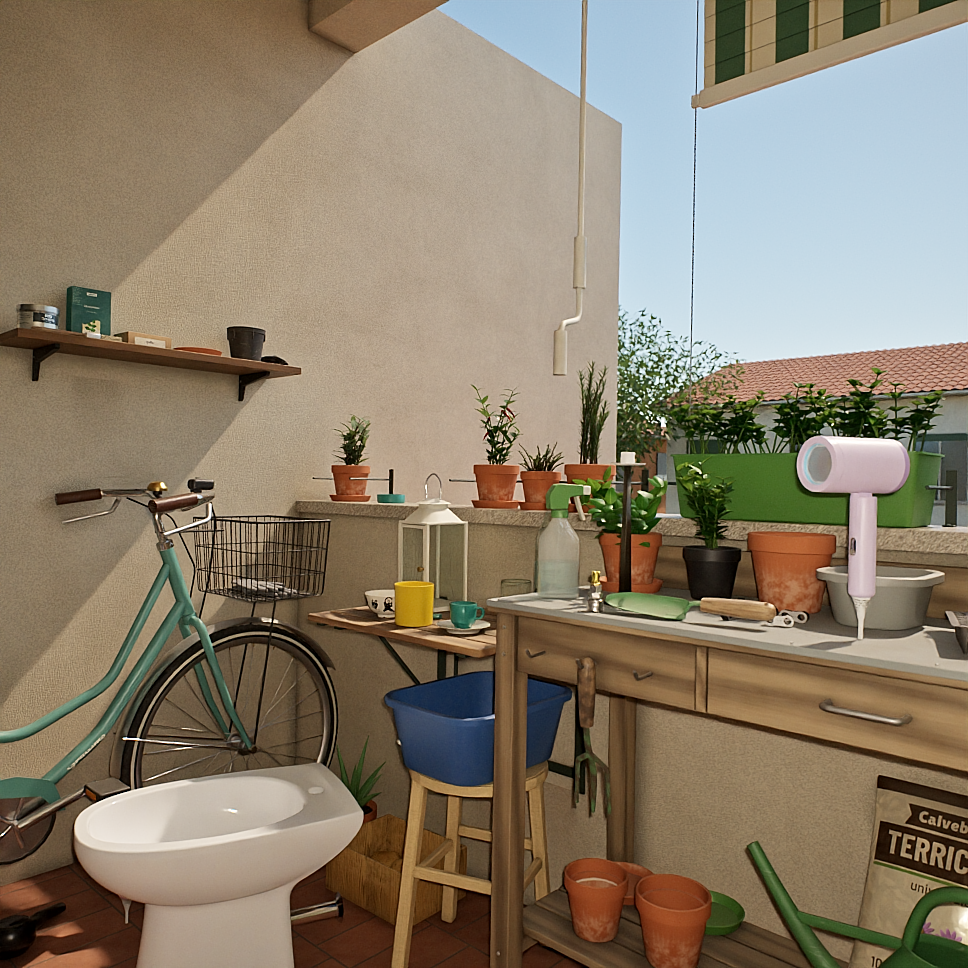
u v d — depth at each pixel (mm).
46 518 2140
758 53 1872
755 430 1733
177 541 2410
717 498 1516
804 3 1797
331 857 1624
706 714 1701
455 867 1927
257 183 2589
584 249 1742
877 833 1404
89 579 2224
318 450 2779
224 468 2519
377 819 2224
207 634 2088
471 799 2164
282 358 2493
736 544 1659
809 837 1552
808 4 1792
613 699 1784
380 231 2967
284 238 2666
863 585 1148
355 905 2013
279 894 1607
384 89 2971
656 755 1781
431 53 3142
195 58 2428
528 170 3587
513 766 1483
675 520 1739
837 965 1202
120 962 1758
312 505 2648
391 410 3020
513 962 1492
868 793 1480
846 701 1085
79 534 2203
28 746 2117
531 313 3618
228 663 2540
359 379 2906
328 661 2449
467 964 1775
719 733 1680
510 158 3496
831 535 1445
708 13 1954
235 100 2527
